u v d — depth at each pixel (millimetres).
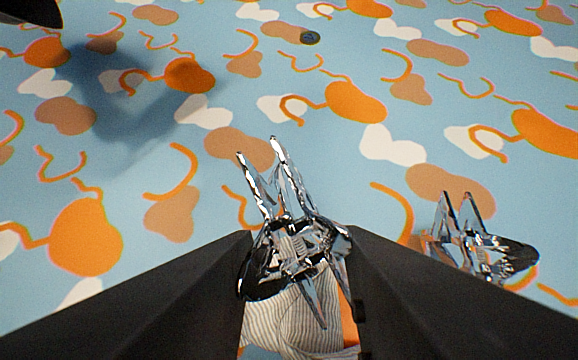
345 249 80
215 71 294
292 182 93
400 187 217
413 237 196
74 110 265
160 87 281
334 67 295
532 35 323
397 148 237
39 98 274
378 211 207
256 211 207
